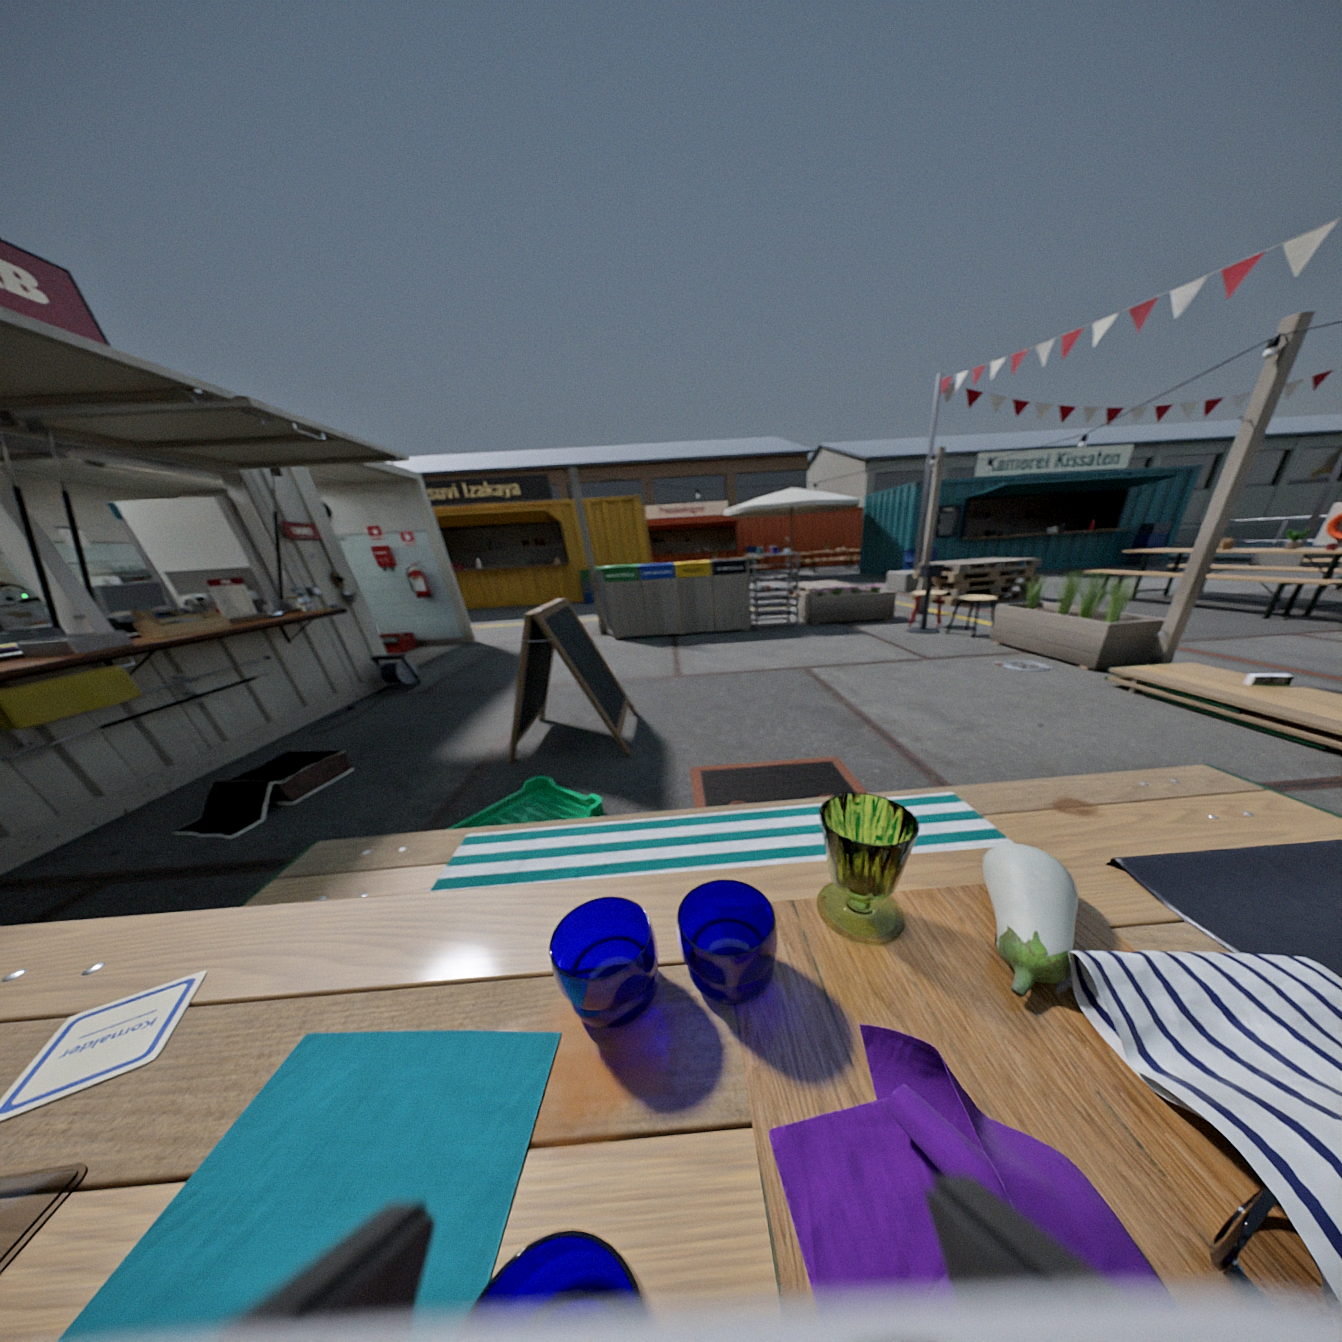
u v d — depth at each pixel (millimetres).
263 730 2556
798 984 383
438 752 2313
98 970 440
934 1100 298
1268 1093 270
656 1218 254
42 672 1497
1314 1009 329
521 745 2336
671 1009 369
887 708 2531
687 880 511
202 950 456
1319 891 443
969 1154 245
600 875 851
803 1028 348
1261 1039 311
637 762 2070
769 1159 275
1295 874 461
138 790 1947
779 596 5198
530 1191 268
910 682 2950
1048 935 370
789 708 2622
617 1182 270
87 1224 266
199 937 473
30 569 1747
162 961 446
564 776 1981
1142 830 884
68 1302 237
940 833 910
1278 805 933
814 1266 233
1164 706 2329
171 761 2092
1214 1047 310
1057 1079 306
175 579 2730
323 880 885
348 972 421
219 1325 226
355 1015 380
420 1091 322
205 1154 295
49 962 453
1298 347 2069
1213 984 345
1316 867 467
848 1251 237
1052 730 2135
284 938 465
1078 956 367
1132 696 2487
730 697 2874
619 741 2106
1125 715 2250
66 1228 265
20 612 2854
